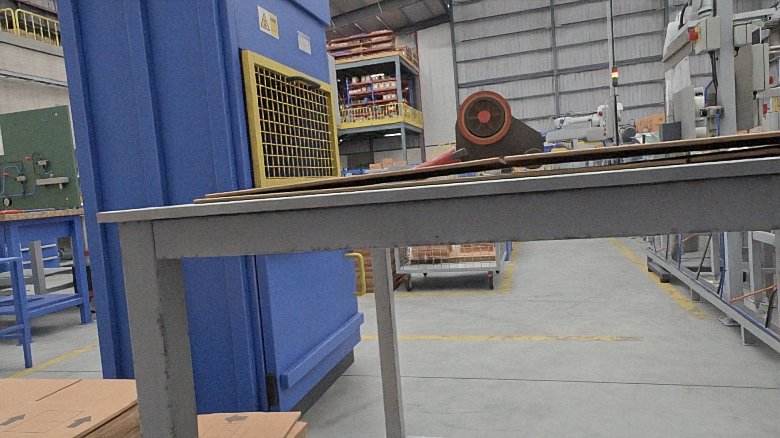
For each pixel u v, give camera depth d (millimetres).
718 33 2574
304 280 1979
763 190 321
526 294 3675
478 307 3421
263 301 1732
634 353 2375
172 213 426
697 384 2006
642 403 1881
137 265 451
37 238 3659
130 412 1292
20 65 7490
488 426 1795
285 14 2074
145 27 1744
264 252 418
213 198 478
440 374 2304
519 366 2324
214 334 1788
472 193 359
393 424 1136
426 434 1774
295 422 1252
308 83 2048
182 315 475
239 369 1737
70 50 1815
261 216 415
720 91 2618
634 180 330
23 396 1401
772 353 2261
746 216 325
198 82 1725
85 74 1834
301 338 1925
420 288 4177
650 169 328
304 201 393
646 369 2183
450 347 2659
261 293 1731
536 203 357
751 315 2441
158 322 450
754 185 322
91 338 3489
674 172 324
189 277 1796
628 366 2229
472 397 2039
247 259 1730
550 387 2075
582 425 1753
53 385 1466
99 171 1861
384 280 1115
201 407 1825
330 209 399
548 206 355
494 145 1020
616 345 2497
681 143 376
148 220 445
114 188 1850
